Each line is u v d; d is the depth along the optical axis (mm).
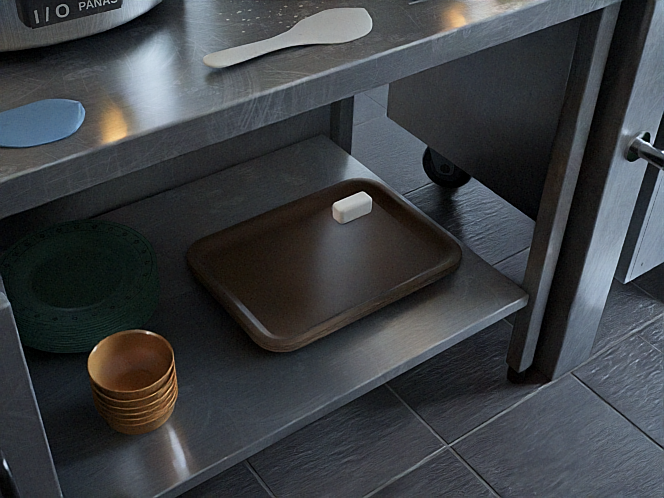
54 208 1587
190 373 1363
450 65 1799
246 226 1588
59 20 863
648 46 1245
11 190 766
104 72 896
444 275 1519
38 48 930
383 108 2401
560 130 1332
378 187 1687
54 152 787
